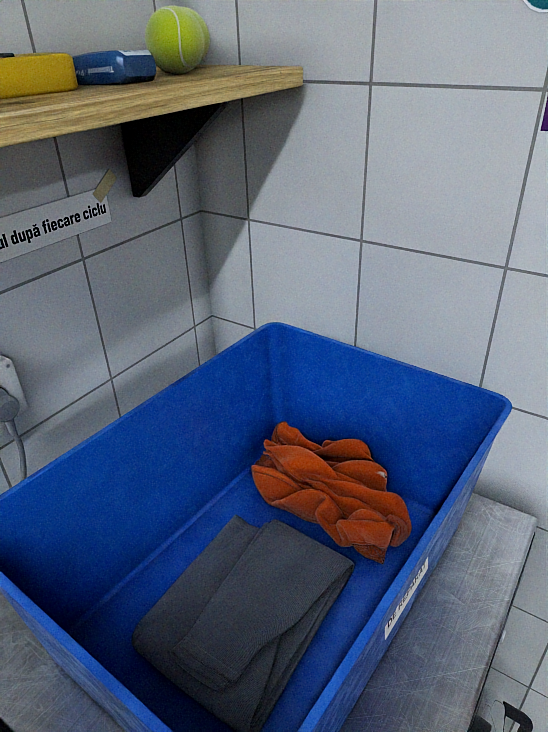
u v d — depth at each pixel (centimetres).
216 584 67.8
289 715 57.2
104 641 64.7
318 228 80.5
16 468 75.4
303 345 83.1
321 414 86.2
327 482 76.9
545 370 71.2
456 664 61.5
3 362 64.2
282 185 80.5
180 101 52.2
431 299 75.6
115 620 66.9
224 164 84.6
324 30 66.6
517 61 57.1
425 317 77.4
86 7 64.8
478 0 56.5
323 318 88.0
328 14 65.5
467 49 59.1
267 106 75.8
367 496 74.2
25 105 42.4
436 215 69.6
